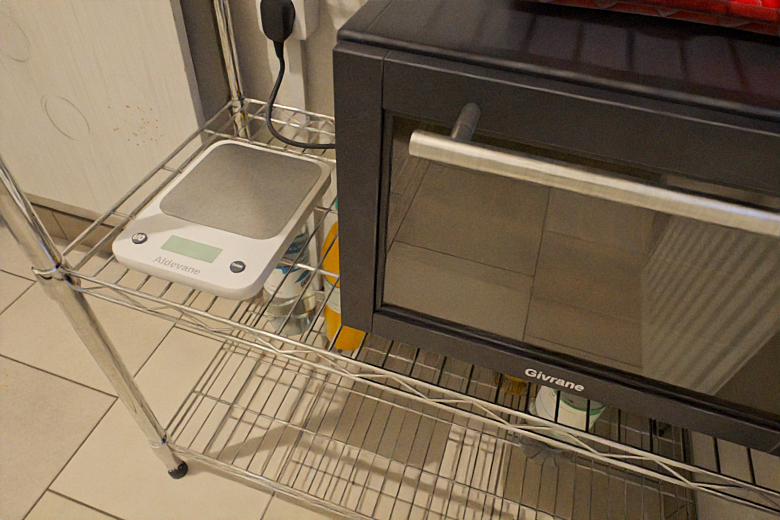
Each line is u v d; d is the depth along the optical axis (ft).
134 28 2.035
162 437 2.464
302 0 1.940
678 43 0.900
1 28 2.256
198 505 2.679
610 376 1.215
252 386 3.167
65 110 2.470
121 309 3.526
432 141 0.754
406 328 1.321
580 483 2.846
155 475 2.774
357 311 1.338
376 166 0.992
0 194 1.365
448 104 0.855
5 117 2.645
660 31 0.933
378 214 1.093
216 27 2.119
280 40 2.013
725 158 0.771
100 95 2.332
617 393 1.230
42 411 2.995
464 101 0.843
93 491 2.703
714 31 0.944
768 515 1.973
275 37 2.005
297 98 2.354
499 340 1.265
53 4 2.083
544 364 1.244
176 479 2.764
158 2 1.925
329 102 2.376
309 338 3.431
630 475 2.890
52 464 2.790
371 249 1.158
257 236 1.627
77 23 2.108
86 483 2.729
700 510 2.462
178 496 2.705
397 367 3.307
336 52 0.855
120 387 2.081
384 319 1.325
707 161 0.783
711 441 2.533
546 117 0.817
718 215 0.682
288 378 3.216
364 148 0.972
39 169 2.847
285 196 1.769
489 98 0.825
